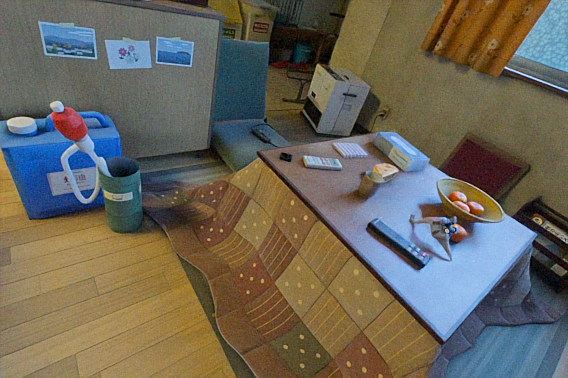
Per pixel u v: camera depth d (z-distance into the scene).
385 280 0.732
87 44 0.982
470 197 1.109
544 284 1.473
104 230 1.087
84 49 0.986
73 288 0.898
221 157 1.654
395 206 1.006
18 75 0.931
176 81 1.235
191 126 1.416
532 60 1.571
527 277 1.178
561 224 1.511
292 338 0.914
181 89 1.270
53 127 0.974
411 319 0.685
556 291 1.442
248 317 0.940
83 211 1.131
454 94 1.820
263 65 1.738
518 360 1.085
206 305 0.956
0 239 0.962
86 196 1.108
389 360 0.727
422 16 1.876
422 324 0.669
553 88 1.437
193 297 0.969
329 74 2.034
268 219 1.051
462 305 0.729
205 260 1.068
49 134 0.956
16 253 0.939
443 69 1.841
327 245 0.846
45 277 0.902
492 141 1.710
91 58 1.013
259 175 1.054
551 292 1.437
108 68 1.062
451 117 1.861
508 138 1.647
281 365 0.852
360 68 2.339
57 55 0.955
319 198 0.933
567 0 1.429
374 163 1.223
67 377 0.727
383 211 0.965
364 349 0.781
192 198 1.244
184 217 1.206
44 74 0.967
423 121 2.007
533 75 1.541
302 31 3.335
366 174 0.963
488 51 1.540
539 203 1.494
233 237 1.138
